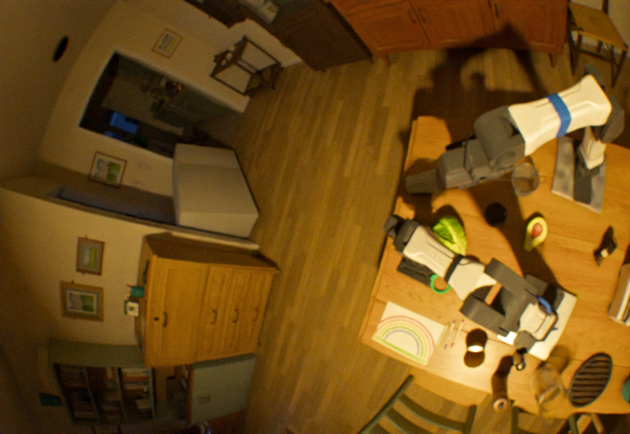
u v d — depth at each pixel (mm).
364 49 1753
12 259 617
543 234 454
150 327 1199
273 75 2704
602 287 300
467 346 546
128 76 3523
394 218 557
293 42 1830
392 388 1273
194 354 1469
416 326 662
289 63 2758
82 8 723
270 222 2322
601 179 338
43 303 819
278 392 1829
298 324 1865
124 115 4061
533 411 451
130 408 1252
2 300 486
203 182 2229
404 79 1704
